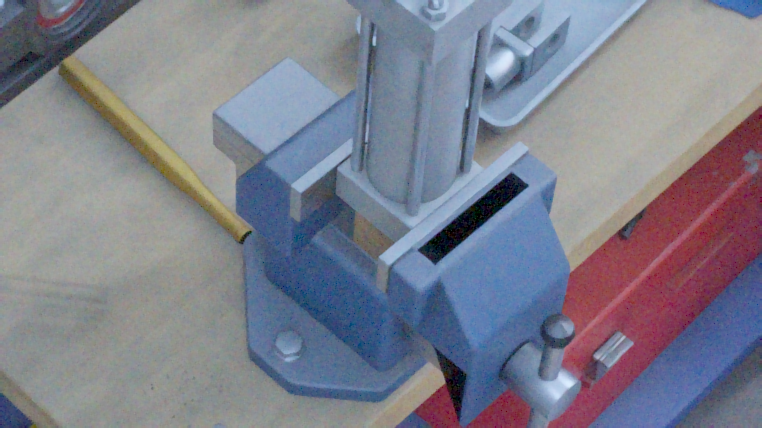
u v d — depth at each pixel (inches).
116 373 55.50
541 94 60.48
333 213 53.41
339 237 53.34
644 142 60.92
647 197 60.86
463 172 51.12
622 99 61.81
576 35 63.08
